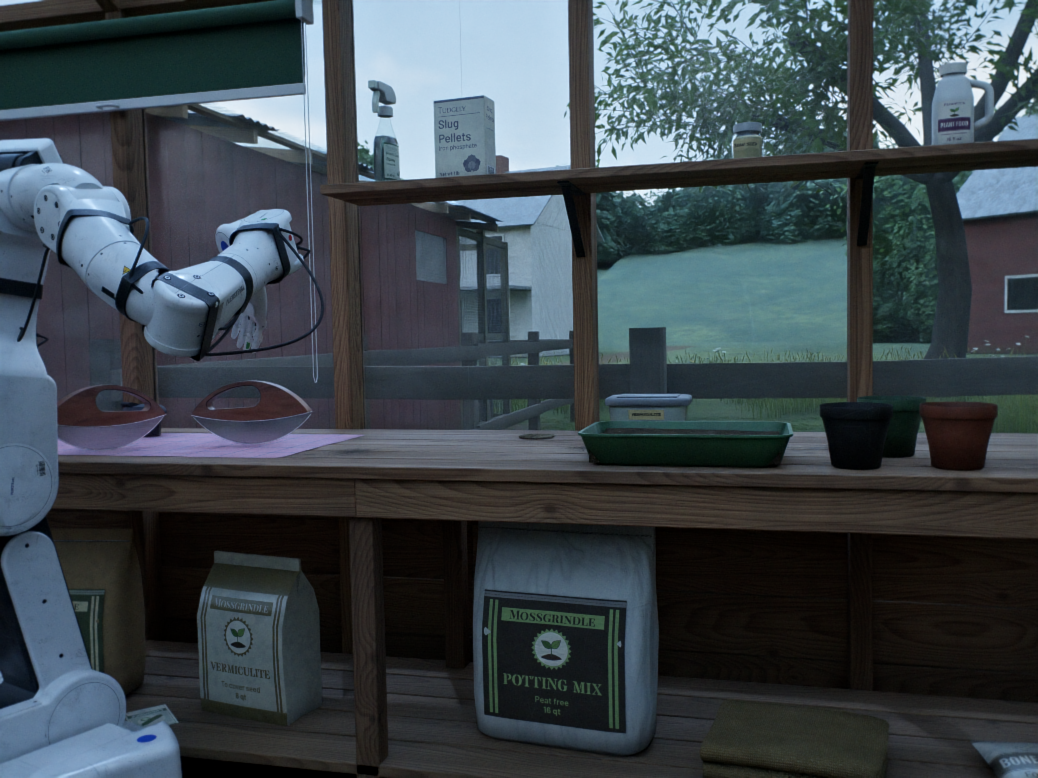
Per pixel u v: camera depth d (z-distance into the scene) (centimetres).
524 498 157.1
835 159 177.7
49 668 156.4
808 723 167.4
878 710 188.8
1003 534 139.3
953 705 190.5
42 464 151.4
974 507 140.0
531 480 155.4
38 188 139.9
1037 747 160.8
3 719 147.1
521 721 175.1
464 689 203.9
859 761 152.5
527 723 174.7
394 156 209.4
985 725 180.8
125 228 136.6
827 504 145.2
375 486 163.7
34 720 151.0
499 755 171.8
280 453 182.6
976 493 139.8
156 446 198.5
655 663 174.3
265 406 195.7
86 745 151.3
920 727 180.4
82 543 204.3
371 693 168.2
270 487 168.7
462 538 215.7
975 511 140.0
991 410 142.8
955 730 178.8
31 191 140.8
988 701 192.2
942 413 143.8
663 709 191.1
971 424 142.6
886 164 181.4
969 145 171.9
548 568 174.4
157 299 127.7
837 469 148.4
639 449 154.9
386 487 163.2
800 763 154.0
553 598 172.4
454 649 216.9
